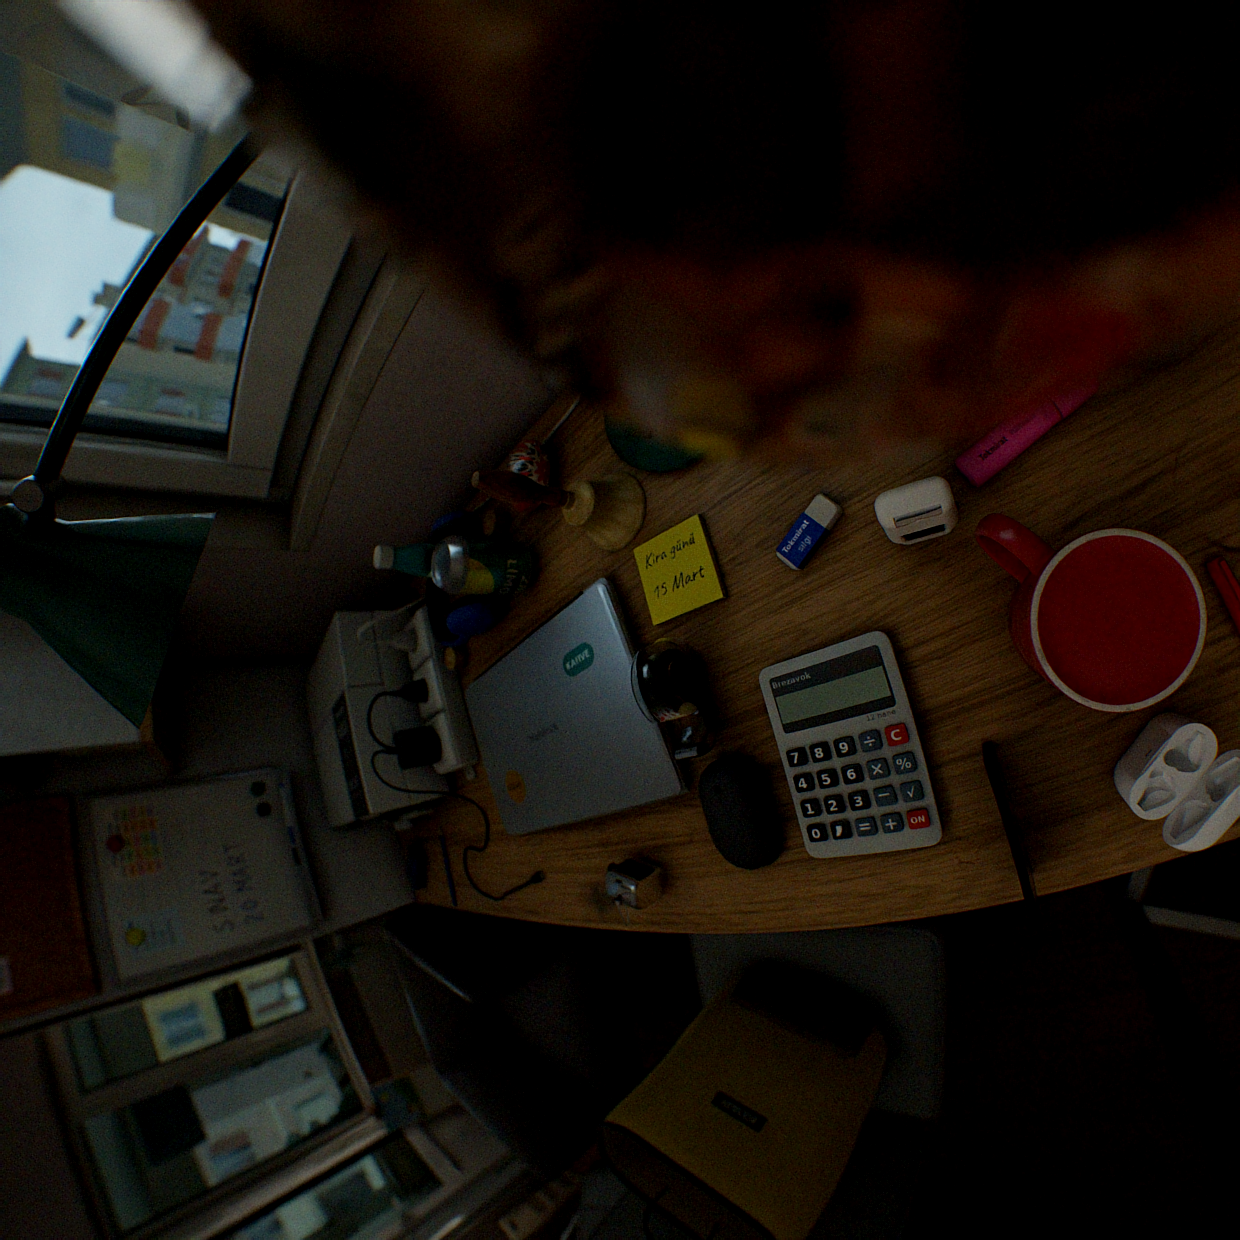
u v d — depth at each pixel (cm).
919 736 26.7
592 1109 92.6
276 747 79.0
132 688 13.4
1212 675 15.6
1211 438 15.0
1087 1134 50.8
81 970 34.7
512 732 53.0
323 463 45.9
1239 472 14.1
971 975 76.9
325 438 42.8
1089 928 62.1
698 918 38.7
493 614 54.1
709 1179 29.4
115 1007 91.8
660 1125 36.1
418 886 80.2
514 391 48.8
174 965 46.1
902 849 26.6
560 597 50.0
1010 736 23.5
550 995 102.1
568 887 50.8
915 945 49.8
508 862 59.3
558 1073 104.4
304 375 41.2
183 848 56.4
